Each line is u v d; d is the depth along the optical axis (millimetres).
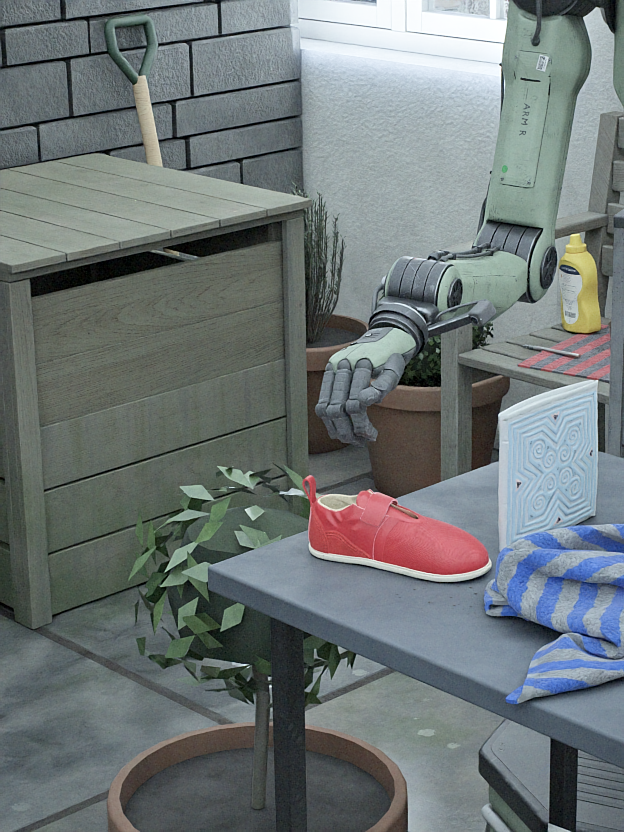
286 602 2004
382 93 4691
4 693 3536
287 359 4089
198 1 4646
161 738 3367
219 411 4008
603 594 1905
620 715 1755
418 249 4723
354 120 4780
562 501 2136
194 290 3896
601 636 1837
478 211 4555
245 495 4108
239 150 4793
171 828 2552
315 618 1976
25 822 3116
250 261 3978
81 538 3839
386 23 4802
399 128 4677
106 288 3749
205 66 4664
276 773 2149
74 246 3664
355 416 2081
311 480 2103
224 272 3939
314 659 2523
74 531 3824
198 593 2418
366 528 2066
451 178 4593
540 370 3822
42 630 3787
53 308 3676
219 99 4715
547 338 4029
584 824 2585
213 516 2399
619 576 1884
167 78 4598
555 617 1878
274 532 2434
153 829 2552
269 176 4877
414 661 1884
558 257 4413
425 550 2037
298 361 4101
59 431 3746
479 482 2303
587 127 4270
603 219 4141
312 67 4843
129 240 3710
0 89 4303
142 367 3851
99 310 3749
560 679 1790
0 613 3864
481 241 2464
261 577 2056
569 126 2462
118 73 4501
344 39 4914
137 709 3468
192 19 4617
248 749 2749
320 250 4617
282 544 2138
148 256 4368
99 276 4510
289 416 4126
